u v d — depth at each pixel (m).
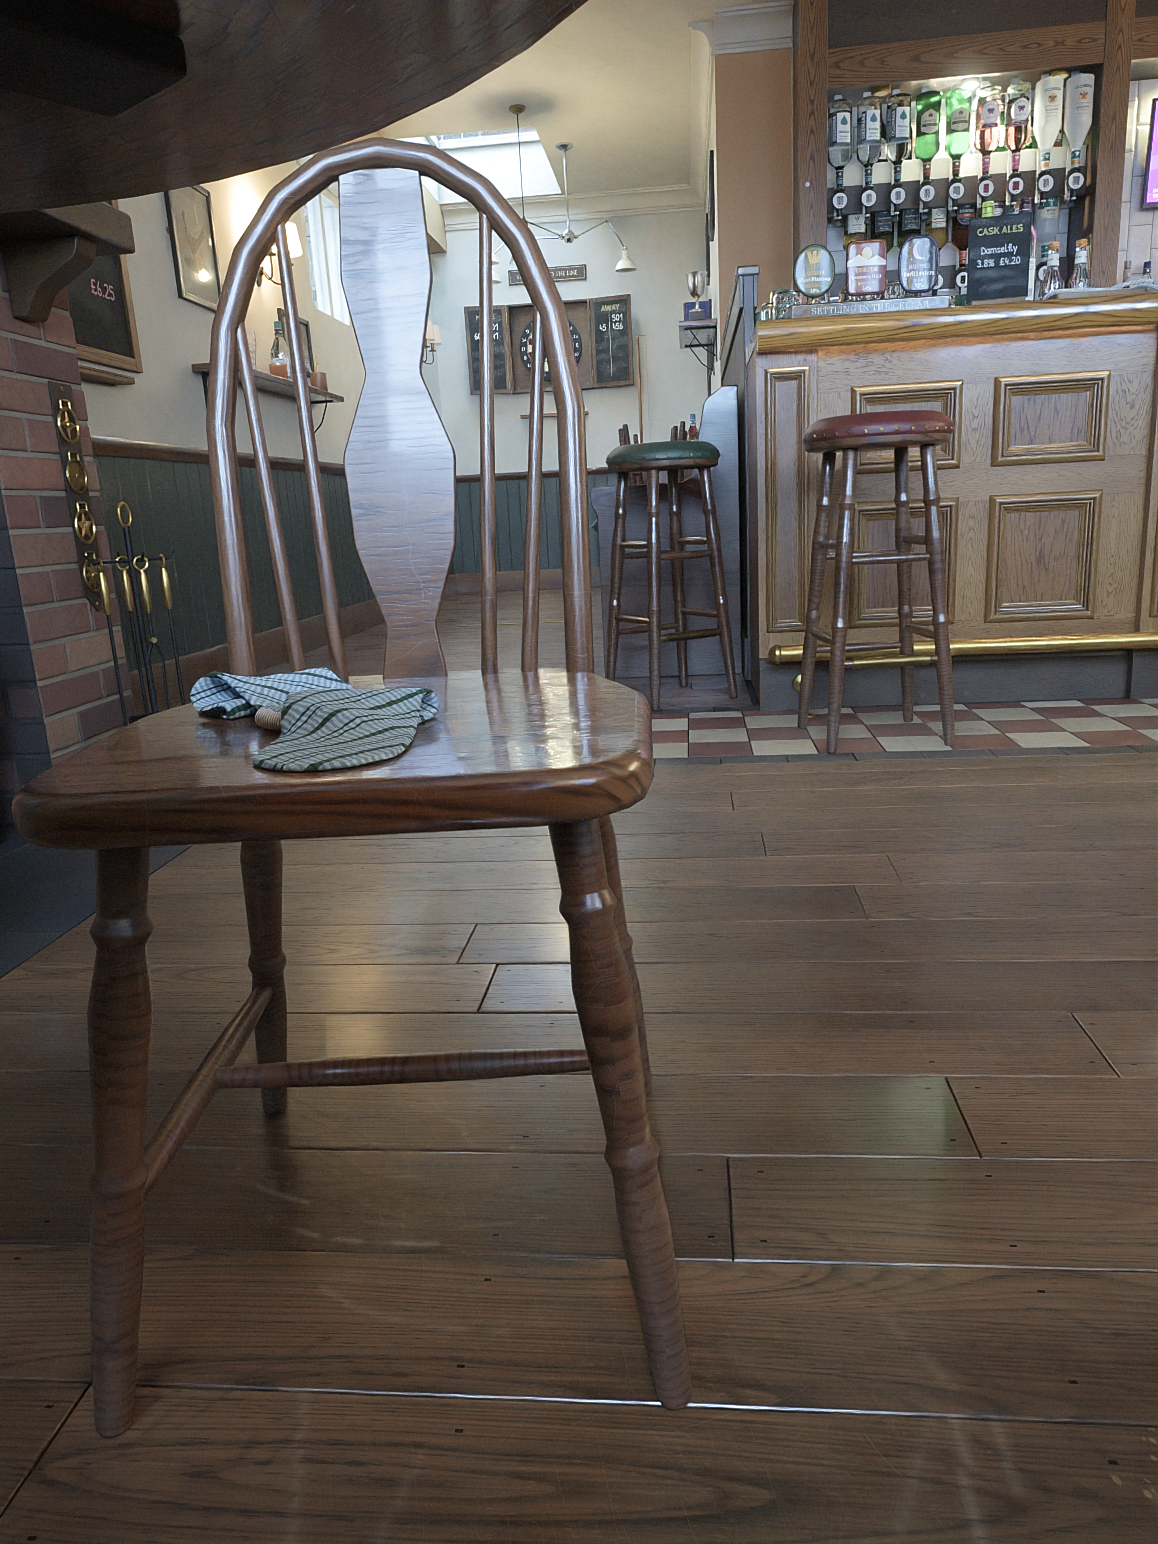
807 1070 1.079
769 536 2.806
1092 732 2.465
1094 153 4.356
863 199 4.466
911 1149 0.941
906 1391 0.688
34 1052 1.205
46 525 2.109
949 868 1.632
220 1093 1.096
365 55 0.285
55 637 2.129
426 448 0.905
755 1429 0.666
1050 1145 0.936
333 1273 0.824
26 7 0.238
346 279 0.889
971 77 4.356
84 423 2.259
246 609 0.906
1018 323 2.563
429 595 0.919
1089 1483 0.618
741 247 4.874
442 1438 0.672
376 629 5.664
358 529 0.913
